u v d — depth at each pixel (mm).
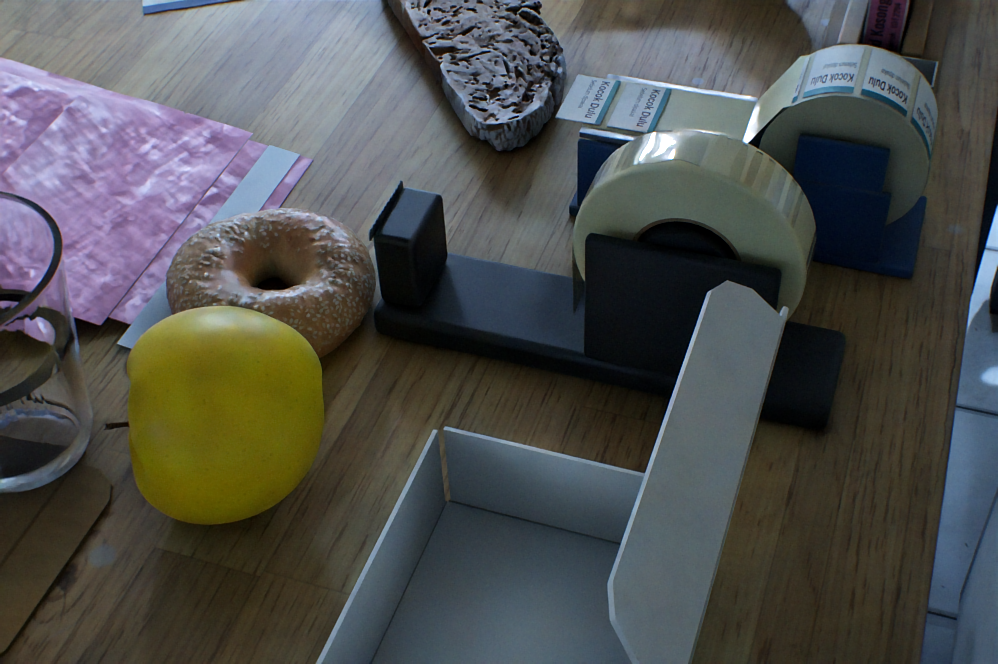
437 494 468
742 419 333
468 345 530
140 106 642
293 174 624
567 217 596
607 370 513
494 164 626
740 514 474
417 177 621
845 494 479
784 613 444
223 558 468
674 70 677
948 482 1492
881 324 541
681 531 302
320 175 624
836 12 701
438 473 463
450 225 595
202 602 456
